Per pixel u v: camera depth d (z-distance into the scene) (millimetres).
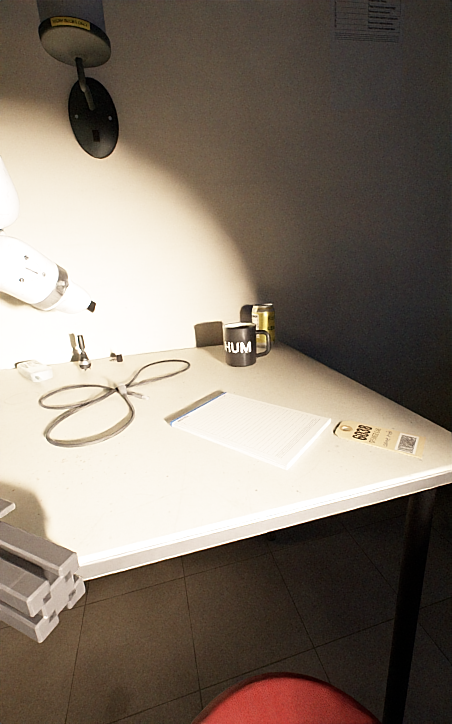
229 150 888
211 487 366
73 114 766
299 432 458
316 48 880
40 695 784
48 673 826
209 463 410
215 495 353
